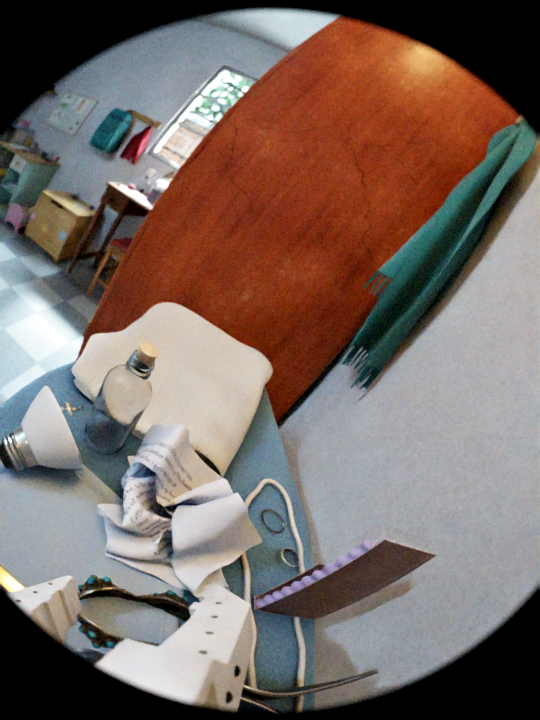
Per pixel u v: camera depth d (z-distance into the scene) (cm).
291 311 70.5
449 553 21.3
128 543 16.9
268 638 17.4
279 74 49.4
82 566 14.2
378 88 48.9
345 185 59.5
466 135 50.5
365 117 52.6
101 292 211.1
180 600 14.7
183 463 23.2
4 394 95.1
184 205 62.8
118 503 20.4
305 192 60.8
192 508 19.2
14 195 168.4
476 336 36.4
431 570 21.6
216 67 167.6
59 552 13.7
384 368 54.9
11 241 166.7
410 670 13.8
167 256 67.2
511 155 35.7
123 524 16.5
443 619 16.2
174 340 43.3
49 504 15.9
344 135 55.0
